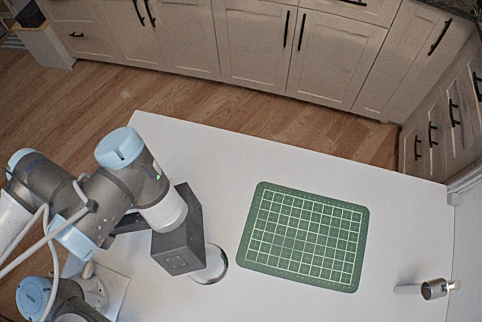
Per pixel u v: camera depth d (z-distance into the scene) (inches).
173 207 14.91
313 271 23.49
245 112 64.83
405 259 23.41
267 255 24.33
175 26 51.57
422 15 33.13
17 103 70.62
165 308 22.54
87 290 20.49
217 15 46.12
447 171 33.84
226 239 25.22
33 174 11.44
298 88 57.90
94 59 69.00
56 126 65.75
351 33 41.30
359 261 23.60
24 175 11.39
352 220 25.34
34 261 50.39
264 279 23.50
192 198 18.25
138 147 12.62
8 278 48.36
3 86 74.72
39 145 63.43
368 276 23.03
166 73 71.38
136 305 22.63
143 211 14.22
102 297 21.57
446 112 36.96
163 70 65.58
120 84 70.63
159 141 30.01
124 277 23.44
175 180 27.95
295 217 25.76
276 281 23.37
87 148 62.33
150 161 13.38
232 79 61.44
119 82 70.98
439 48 37.28
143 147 13.02
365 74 47.65
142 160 12.83
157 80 70.45
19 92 72.62
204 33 50.98
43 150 62.70
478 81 29.33
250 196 26.96
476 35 30.77
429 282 16.59
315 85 55.36
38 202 11.13
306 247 24.48
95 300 20.68
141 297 22.97
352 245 24.30
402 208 25.64
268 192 26.95
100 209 11.09
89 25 56.60
